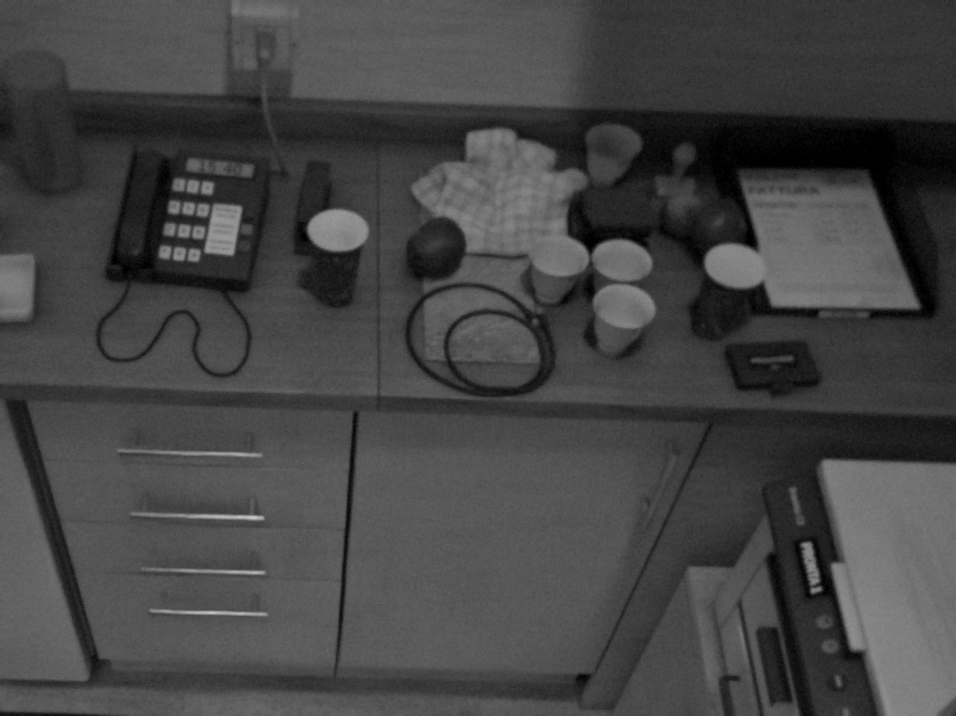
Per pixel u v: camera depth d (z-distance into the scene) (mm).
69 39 1670
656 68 1689
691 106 1739
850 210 1704
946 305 1618
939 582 1333
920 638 1293
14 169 1716
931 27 1627
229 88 1731
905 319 1602
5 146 1742
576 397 1513
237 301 1587
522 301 1597
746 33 1640
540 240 1563
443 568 1879
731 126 1711
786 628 1450
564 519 1759
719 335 1561
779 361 1535
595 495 1707
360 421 1579
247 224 1603
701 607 1711
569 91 1723
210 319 1568
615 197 1620
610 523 1765
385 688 2316
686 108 1742
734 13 1616
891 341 1580
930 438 1591
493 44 1663
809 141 1732
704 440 1606
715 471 1662
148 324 1561
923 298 1613
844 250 1660
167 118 1743
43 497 1855
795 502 1438
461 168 1658
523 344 1555
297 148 1757
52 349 1533
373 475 1678
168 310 1575
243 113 1733
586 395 1515
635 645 2084
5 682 2301
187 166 1633
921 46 1651
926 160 1777
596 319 1513
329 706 2292
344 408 1529
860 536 1363
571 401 1510
